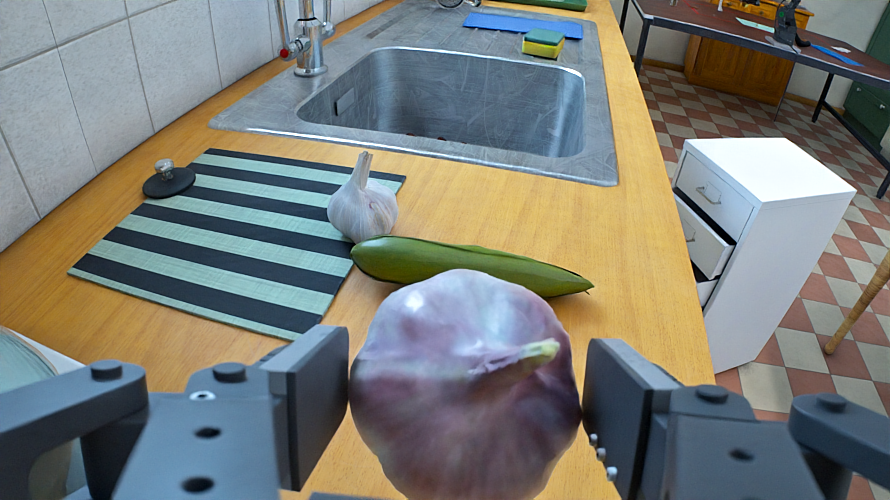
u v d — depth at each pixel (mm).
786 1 3048
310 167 481
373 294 349
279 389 75
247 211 417
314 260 370
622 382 84
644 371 82
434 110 890
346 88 737
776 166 1043
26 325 297
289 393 75
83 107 423
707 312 1111
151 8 478
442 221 423
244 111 591
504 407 92
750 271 1055
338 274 359
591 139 567
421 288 111
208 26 588
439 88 863
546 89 819
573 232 420
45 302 317
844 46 2754
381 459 101
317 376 87
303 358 82
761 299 1163
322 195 442
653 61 3984
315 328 104
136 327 308
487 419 91
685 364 308
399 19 1030
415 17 1056
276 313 325
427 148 520
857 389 1336
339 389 104
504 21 1047
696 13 2587
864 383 1355
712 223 1214
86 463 57
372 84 837
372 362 101
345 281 358
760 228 958
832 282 1782
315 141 532
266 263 365
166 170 429
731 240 1158
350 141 527
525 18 1091
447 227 416
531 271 332
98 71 430
